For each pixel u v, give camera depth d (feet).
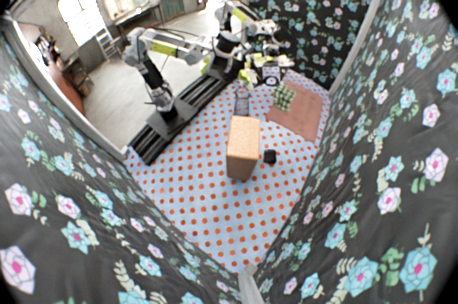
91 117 6.136
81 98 7.270
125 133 5.442
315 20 1.874
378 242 0.308
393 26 0.428
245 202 1.895
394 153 0.441
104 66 9.080
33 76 0.397
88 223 0.465
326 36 1.981
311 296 0.449
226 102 2.695
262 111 2.581
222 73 2.837
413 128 0.307
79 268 0.221
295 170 2.067
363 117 0.990
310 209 1.272
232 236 1.697
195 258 1.222
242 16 1.599
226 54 1.278
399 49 0.413
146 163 2.045
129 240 0.684
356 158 0.884
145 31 1.159
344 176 0.960
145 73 1.491
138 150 2.166
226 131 2.402
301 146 2.245
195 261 1.152
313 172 1.836
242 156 1.384
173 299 0.472
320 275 0.526
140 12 8.488
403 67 0.395
